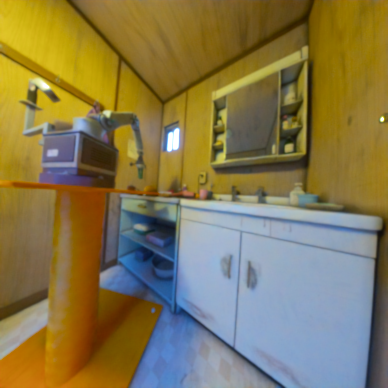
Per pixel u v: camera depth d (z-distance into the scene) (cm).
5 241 55.2
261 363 39.4
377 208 28.9
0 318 54.2
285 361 35.8
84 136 36.5
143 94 122.4
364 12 32.8
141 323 57.6
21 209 59.1
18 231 58.5
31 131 49.2
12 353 42.9
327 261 32.1
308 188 65.2
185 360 46.0
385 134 27.6
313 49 63.6
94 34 81.8
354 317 28.7
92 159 39.2
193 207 59.8
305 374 33.0
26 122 52.2
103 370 41.0
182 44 89.5
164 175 142.0
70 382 37.6
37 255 64.5
